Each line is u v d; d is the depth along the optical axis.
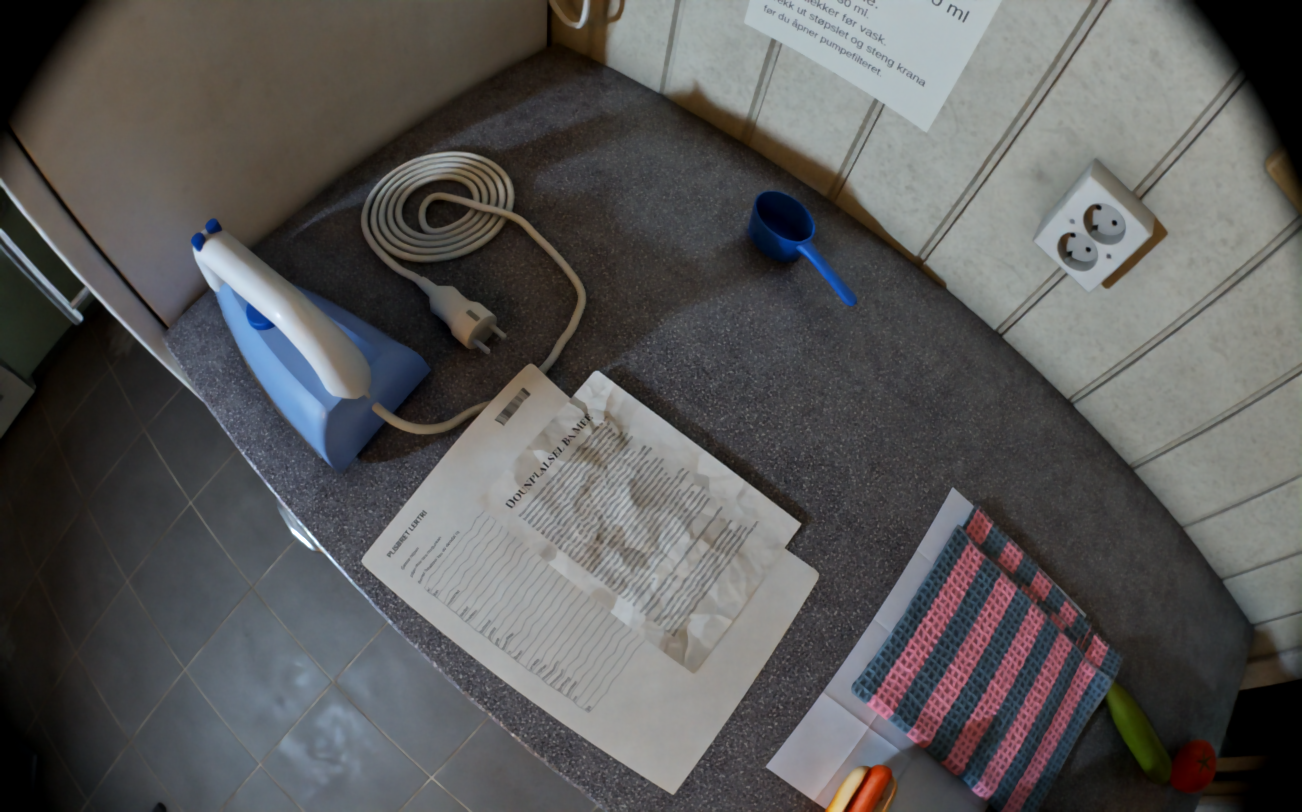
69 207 0.323
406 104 0.596
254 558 1.279
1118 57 0.298
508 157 0.614
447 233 0.562
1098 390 0.544
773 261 0.596
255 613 1.235
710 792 0.421
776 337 0.565
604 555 0.478
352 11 0.440
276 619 1.238
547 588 0.465
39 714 1.005
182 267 0.484
